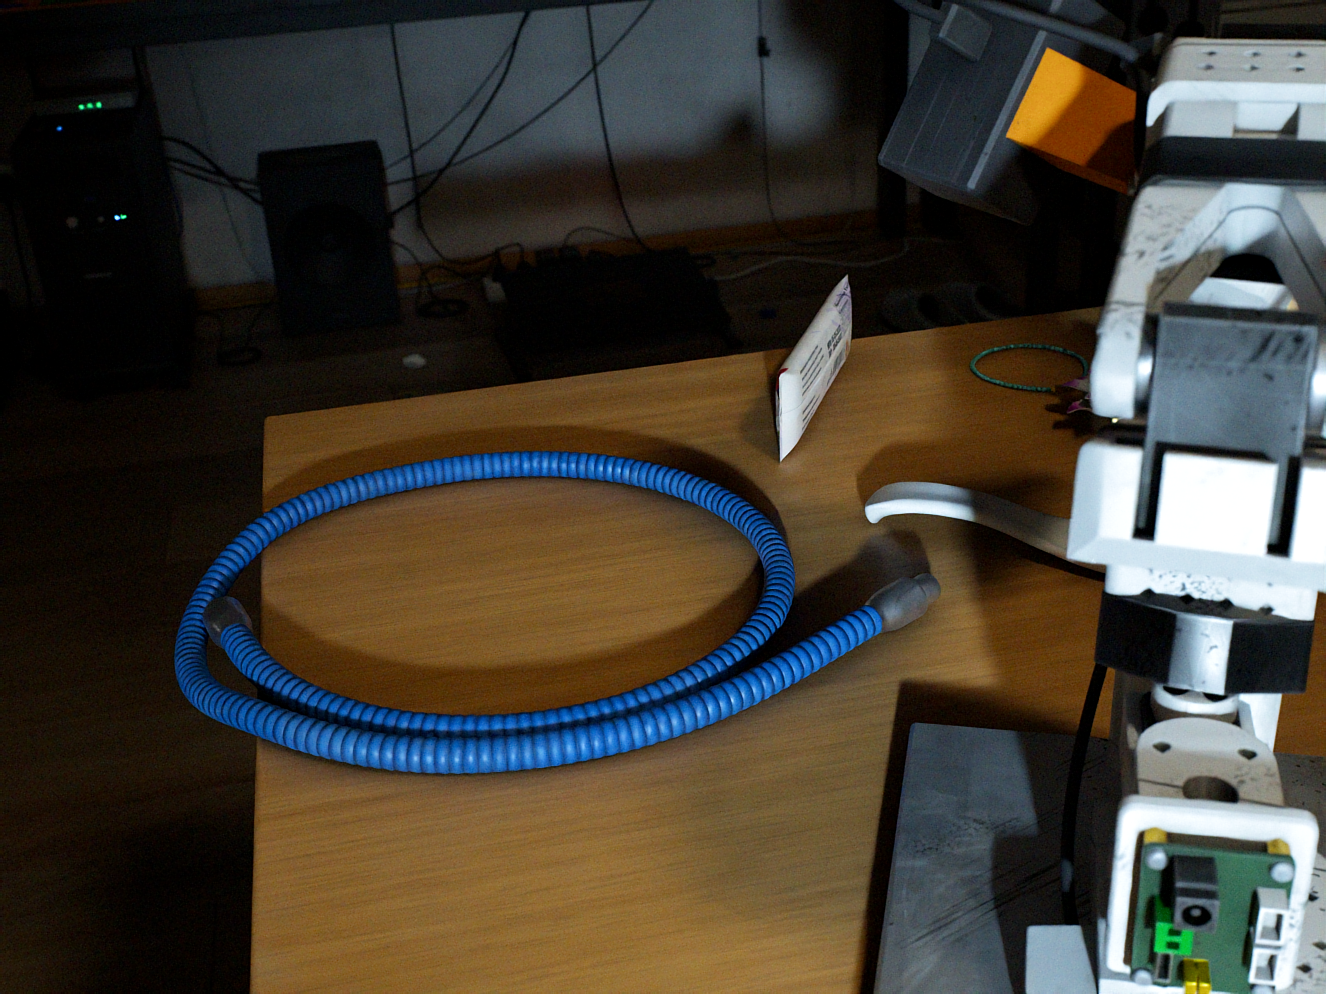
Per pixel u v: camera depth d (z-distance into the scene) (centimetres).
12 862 166.7
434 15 229.5
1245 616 41.3
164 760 181.9
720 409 80.1
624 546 67.5
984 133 46.0
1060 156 45.9
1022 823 48.0
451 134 321.4
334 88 312.4
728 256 337.2
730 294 315.3
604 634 61.2
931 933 44.0
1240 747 38.8
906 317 286.8
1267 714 43.7
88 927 156.9
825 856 48.7
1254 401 29.2
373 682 59.0
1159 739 39.2
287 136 314.5
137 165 262.0
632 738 53.5
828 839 49.4
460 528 69.9
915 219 350.6
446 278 332.7
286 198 295.2
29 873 165.0
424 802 52.2
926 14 45.6
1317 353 29.1
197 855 166.1
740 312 305.6
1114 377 30.3
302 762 54.6
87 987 149.4
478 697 57.7
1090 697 45.9
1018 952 43.1
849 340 83.9
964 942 43.6
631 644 60.4
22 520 240.6
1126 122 45.6
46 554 229.9
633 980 44.4
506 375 282.9
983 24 46.5
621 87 324.7
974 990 41.9
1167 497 29.2
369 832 51.0
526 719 54.1
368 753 53.3
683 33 322.5
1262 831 35.6
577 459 73.0
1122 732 43.3
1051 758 50.8
